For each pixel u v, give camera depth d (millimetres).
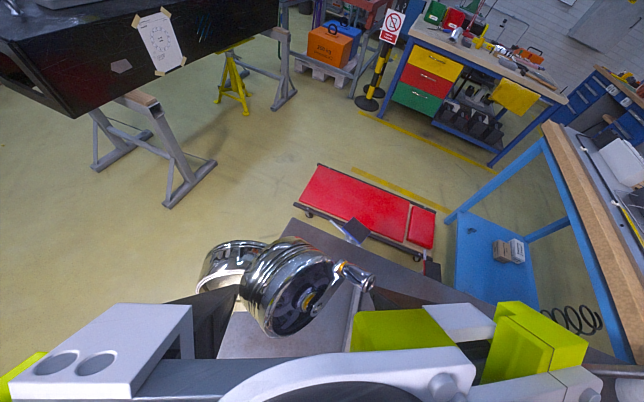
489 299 1112
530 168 2326
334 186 1408
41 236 960
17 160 1134
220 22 1091
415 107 2000
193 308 81
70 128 1336
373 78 2032
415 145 2049
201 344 72
